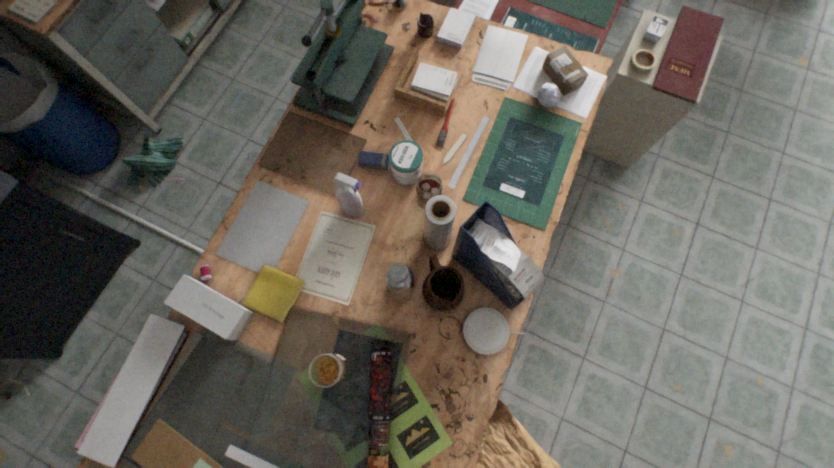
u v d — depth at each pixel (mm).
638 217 2242
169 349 1316
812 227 2213
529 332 2078
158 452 1241
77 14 1800
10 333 1779
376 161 1487
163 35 2209
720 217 2235
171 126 2438
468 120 1569
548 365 2032
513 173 1501
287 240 1443
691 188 2285
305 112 1588
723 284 2134
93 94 2364
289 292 1377
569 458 1916
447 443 1256
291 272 1412
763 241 2195
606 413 1968
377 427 1205
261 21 2645
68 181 2346
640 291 2129
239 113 2457
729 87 2462
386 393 1240
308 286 1397
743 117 2404
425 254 1423
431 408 1284
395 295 1287
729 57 2521
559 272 2162
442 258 1419
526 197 1474
